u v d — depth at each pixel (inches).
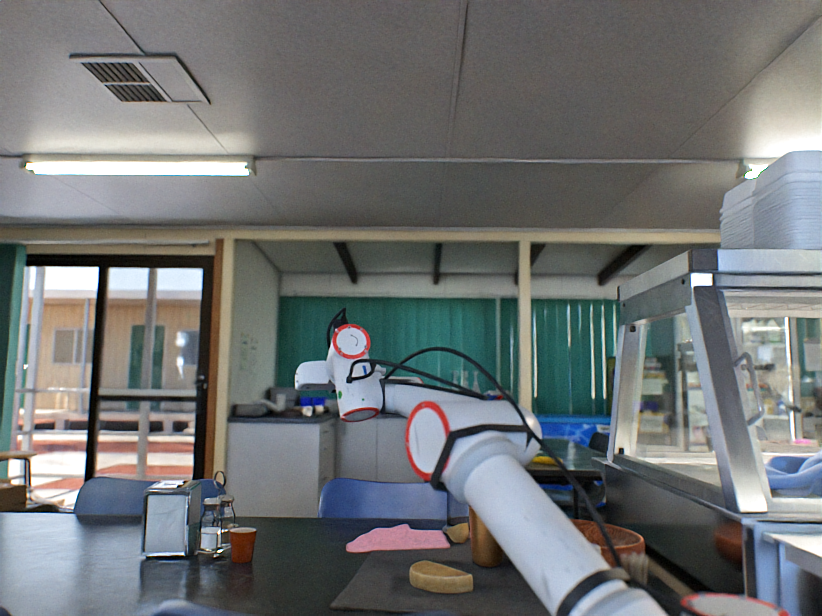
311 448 202.15
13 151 142.79
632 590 29.85
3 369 198.93
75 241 203.55
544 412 264.85
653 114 119.39
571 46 95.85
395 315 269.55
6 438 198.32
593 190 165.99
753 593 40.91
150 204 184.18
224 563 54.26
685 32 91.70
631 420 68.89
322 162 147.53
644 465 60.46
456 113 120.00
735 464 43.40
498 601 45.08
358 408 52.47
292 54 99.19
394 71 104.19
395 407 54.56
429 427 39.29
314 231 208.05
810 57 98.22
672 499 52.90
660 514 55.53
